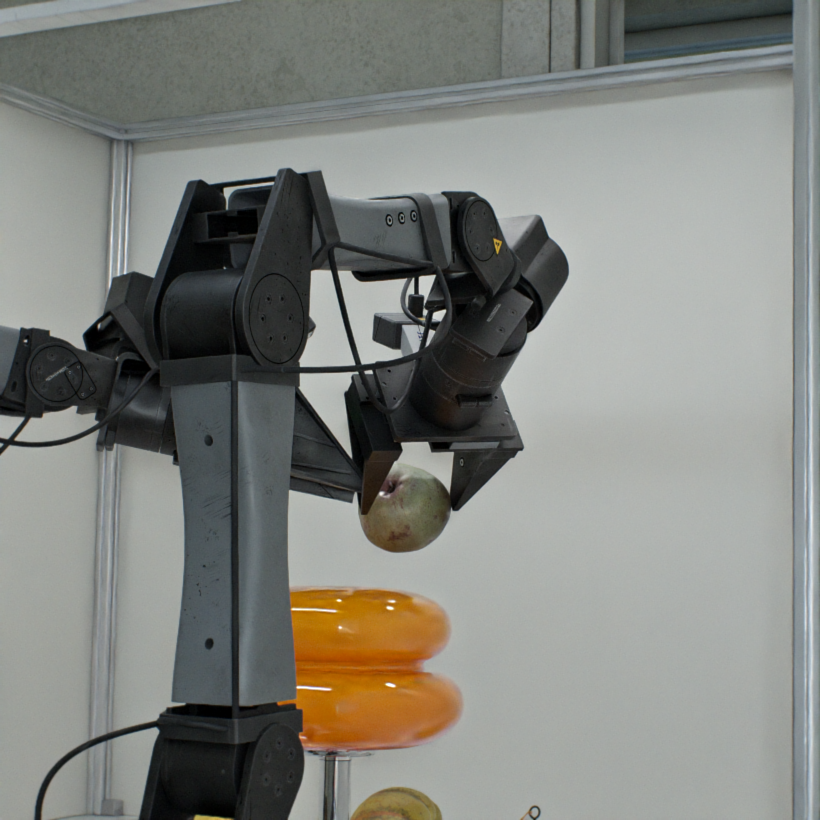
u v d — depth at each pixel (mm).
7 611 2107
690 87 1974
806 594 876
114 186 2289
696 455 1933
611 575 1963
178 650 1136
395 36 2212
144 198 2289
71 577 2208
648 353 1968
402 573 2077
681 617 1924
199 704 1139
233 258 1204
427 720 1408
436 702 1415
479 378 1388
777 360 1902
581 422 1995
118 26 2392
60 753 2181
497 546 2027
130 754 2222
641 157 1992
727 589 1904
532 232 1422
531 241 1420
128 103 2374
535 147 2051
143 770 2212
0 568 2098
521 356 2035
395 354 2107
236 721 1091
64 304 2210
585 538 1981
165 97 2350
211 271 1145
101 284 2274
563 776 1967
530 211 2046
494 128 2076
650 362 1966
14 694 2113
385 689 1393
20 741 2120
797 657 874
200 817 1962
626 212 1994
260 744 1104
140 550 2243
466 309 1372
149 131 2270
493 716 2011
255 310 1115
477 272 1337
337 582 2114
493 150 2074
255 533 1121
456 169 2093
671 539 1937
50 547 2176
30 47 2452
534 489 2013
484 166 2078
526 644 2001
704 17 4898
